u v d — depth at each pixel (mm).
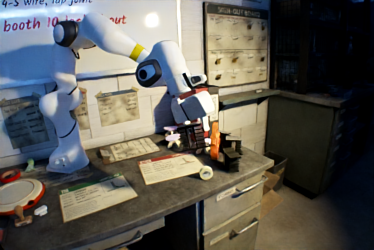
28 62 961
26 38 931
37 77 1000
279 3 1806
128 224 656
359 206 1554
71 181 885
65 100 897
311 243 1295
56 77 859
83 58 1104
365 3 2226
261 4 1706
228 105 1744
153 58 685
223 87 1636
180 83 666
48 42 992
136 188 843
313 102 1575
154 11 1251
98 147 1234
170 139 1181
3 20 851
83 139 1206
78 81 1127
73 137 961
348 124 1650
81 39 790
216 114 1277
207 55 1497
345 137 1675
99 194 798
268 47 1855
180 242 1107
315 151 1639
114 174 942
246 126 1918
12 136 990
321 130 1569
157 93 1395
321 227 1419
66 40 742
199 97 625
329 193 1785
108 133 1281
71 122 942
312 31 2174
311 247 1262
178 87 667
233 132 1843
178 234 1107
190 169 971
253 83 1845
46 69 1016
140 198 781
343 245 1221
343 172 1877
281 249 1287
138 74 700
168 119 1481
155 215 704
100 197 780
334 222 1442
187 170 964
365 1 2219
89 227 629
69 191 809
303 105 1677
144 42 1264
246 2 1618
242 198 974
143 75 691
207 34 1459
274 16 1755
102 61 1161
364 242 1194
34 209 691
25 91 990
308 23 1500
